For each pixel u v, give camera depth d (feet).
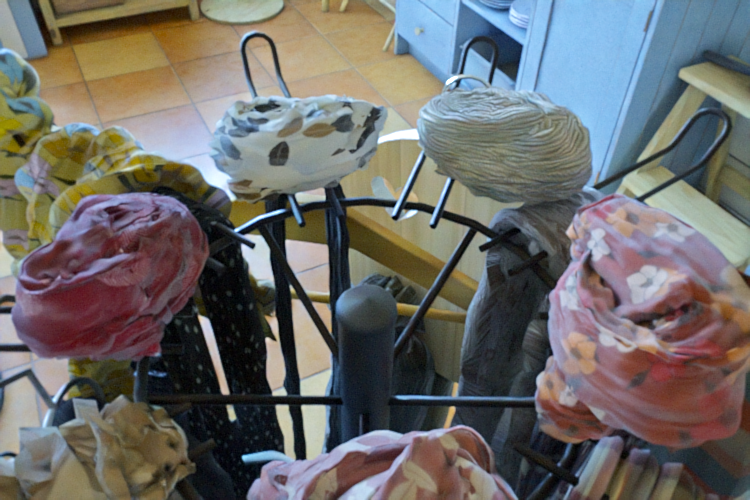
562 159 1.122
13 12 8.150
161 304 0.960
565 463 0.919
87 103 7.843
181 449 0.888
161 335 0.965
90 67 8.482
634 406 0.748
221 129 1.206
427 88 8.270
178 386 1.562
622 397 0.760
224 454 1.781
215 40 9.116
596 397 0.785
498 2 6.886
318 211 1.661
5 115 1.352
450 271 1.279
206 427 1.681
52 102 7.843
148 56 8.735
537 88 6.425
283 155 1.147
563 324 0.859
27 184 1.317
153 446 0.865
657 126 5.783
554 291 0.924
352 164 1.212
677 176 1.388
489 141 1.166
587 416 0.821
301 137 1.149
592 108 5.819
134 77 8.320
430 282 1.769
